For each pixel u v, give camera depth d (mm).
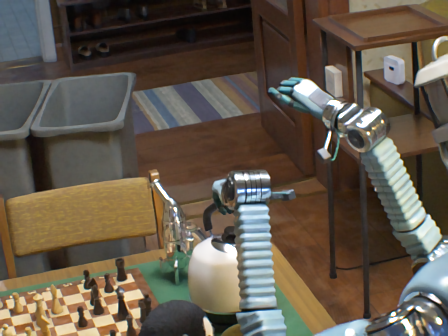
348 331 1749
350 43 3373
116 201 3068
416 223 2142
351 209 4563
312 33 4567
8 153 3218
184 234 2466
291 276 2481
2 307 2431
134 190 3065
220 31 7182
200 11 6949
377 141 2084
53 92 3513
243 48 6941
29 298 2461
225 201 2046
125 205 3071
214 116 5773
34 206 3027
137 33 7166
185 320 1897
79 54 6925
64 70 6859
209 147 5376
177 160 5255
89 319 2350
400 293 3867
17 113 3665
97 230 3078
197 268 2266
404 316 1698
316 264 4136
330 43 3589
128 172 3363
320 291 3939
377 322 1708
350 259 4147
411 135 3692
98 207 3067
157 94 6207
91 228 3074
